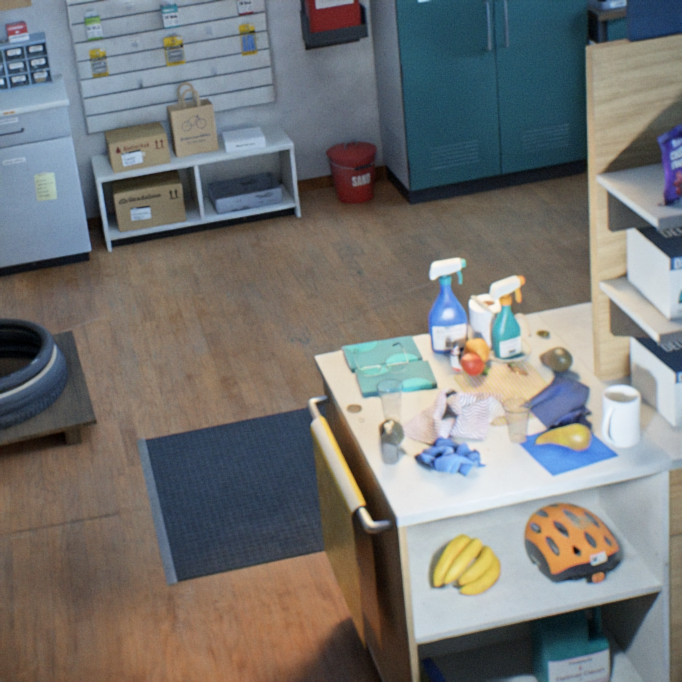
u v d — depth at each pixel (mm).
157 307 6125
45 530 4592
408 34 6497
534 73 6668
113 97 6871
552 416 3266
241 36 6860
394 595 3217
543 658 3396
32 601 4238
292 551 4299
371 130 7188
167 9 6661
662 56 3125
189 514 4564
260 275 6304
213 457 4878
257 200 6881
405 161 6765
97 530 4552
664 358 3188
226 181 7095
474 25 6535
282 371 5416
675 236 3117
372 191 6999
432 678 3465
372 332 5628
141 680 3836
